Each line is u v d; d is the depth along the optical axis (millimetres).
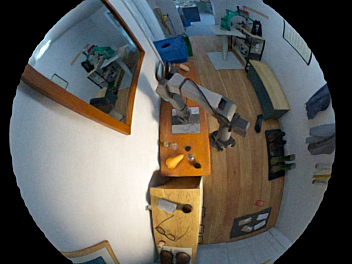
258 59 1283
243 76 1589
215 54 1858
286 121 1013
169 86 360
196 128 760
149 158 671
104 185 306
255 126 1339
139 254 303
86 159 256
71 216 131
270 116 1156
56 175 139
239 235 953
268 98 1060
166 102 884
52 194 104
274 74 1003
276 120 1253
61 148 172
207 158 704
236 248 720
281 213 727
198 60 1930
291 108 827
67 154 190
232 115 330
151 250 416
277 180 1037
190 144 756
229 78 1656
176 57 1147
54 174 133
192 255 373
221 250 792
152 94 799
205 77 1782
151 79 793
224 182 1325
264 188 1094
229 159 1384
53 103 142
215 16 1349
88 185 239
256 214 995
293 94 698
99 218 227
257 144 1301
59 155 162
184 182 802
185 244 420
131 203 422
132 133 527
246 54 1529
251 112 1427
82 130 252
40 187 73
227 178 1327
